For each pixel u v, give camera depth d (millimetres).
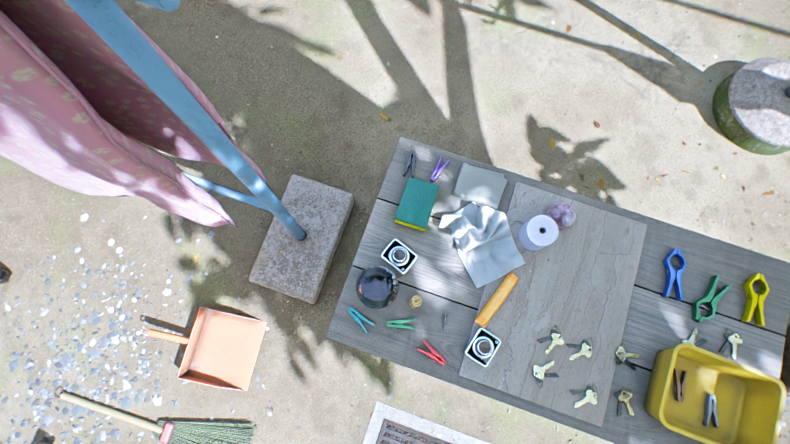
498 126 1614
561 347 906
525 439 1379
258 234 1522
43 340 1442
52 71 468
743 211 1544
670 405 882
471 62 1672
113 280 1486
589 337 902
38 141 787
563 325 916
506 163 1582
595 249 952
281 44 1688
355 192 1557
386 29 1703
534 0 1734
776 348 910
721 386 890
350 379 1417
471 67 1668
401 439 1376
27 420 1388
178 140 1041
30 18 575
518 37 1697
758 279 932
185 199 906
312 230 1424
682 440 870
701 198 1555
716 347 910
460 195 971
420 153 1003
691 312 926
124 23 431
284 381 1415
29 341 1441
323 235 1420
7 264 1497
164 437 1350
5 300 1471
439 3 1730
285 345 1440
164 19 1711
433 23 1710
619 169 1578
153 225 1529
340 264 1500
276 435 1380
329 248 1412
